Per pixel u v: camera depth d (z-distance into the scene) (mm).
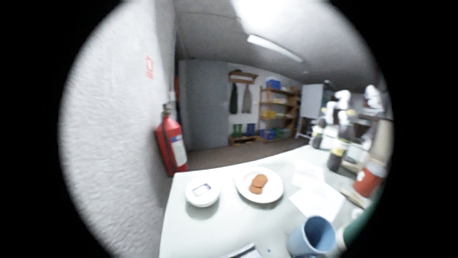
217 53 1431
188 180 312
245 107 2200
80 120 64
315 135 498
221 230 152
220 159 1699
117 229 82
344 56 543
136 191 224
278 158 448
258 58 1550
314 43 656
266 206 208
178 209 195
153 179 366
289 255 74
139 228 156
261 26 674
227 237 135
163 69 529
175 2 307
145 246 130
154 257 126
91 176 78
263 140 2425
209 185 258
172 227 142
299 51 974
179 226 149
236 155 1836
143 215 207
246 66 1974
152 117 436
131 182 213
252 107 2374
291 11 349
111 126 162
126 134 230
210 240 127
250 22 636
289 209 182
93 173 85
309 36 579
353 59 464
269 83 1870
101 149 122
